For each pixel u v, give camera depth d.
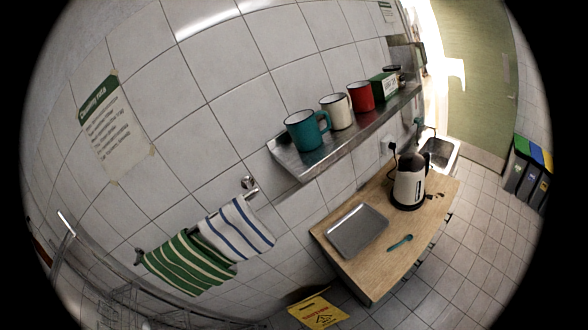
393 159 0.860
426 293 0.642
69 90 0.152
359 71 0.584
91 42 0.149
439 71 1.208
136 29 0.232
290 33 0.430
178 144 0.405
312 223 0.742
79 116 0.208
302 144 0.415
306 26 0.440
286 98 0.500
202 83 0.384
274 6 0.376
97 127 0.260
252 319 0.945
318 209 0.725
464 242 0.722
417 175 0.491
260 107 0.475
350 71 0.566
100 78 0.223
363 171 0.784
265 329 0.915
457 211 0.986
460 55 0.805
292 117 0.450
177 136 0.398
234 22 0.355
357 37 0.529
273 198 0.599
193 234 0.470
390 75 0.472
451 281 0.563
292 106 0.517
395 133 0.826
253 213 0.519
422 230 0.470
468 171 1.173
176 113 0.378
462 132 1.242
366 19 0.516
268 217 0.619
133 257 0.406
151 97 0.331
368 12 0.507
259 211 0.592
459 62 0.867
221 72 0.395
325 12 0.443
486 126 0.852
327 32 0.475
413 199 0.542
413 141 0.951
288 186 0.610
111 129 0.290
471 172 1.132
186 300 0.591
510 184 0.516
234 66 0.404
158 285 0.490
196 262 0.442
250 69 0.425
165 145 0.388
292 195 0.632
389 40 0.600
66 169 0.200
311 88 0.523
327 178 0.683
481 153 1.025
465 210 0.923
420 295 0.663
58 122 0.145
